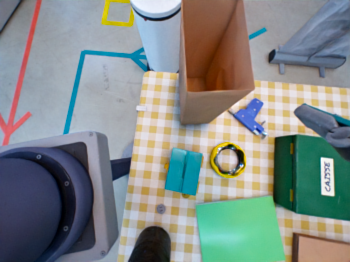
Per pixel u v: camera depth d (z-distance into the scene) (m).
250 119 0.411
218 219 0.376
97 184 0.162
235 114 0.419
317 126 0.107
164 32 0.770
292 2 1.357
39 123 1.190
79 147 0.167
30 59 1.280
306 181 0.325
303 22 1.323
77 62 1.273
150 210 0.390
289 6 1.350
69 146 0.167
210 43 0.308
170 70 1.143
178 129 0.424
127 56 1.279
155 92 0.442
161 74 0.451
